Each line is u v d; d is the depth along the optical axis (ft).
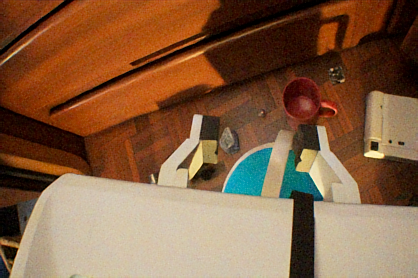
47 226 0.327
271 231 0.323
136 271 0.301
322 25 1.552
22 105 1.765
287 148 0.996
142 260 0.308
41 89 1.646
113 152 2.574
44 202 0.345
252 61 1.841
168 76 1.840
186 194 0.358
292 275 0.270
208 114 2.290
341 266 0.293
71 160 2.393
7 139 1.776
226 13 1.357
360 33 1.793
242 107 2.195
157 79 1.849
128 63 1.613
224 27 1.568
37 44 1.261
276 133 2.061
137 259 0.309
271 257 0.305
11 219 5.248
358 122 1.856
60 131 2.440
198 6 1.278
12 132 1.886
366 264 0.291
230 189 1.252
